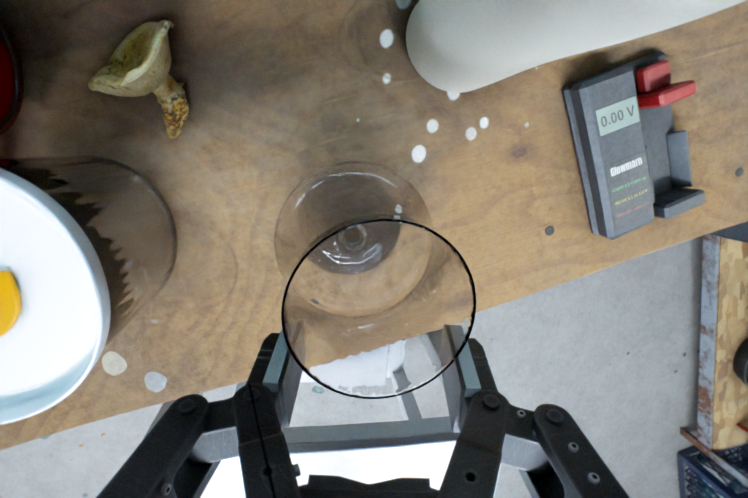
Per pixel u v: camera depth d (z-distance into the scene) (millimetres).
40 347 152
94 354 147
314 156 254
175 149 240
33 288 146
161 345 273
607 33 104
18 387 156
